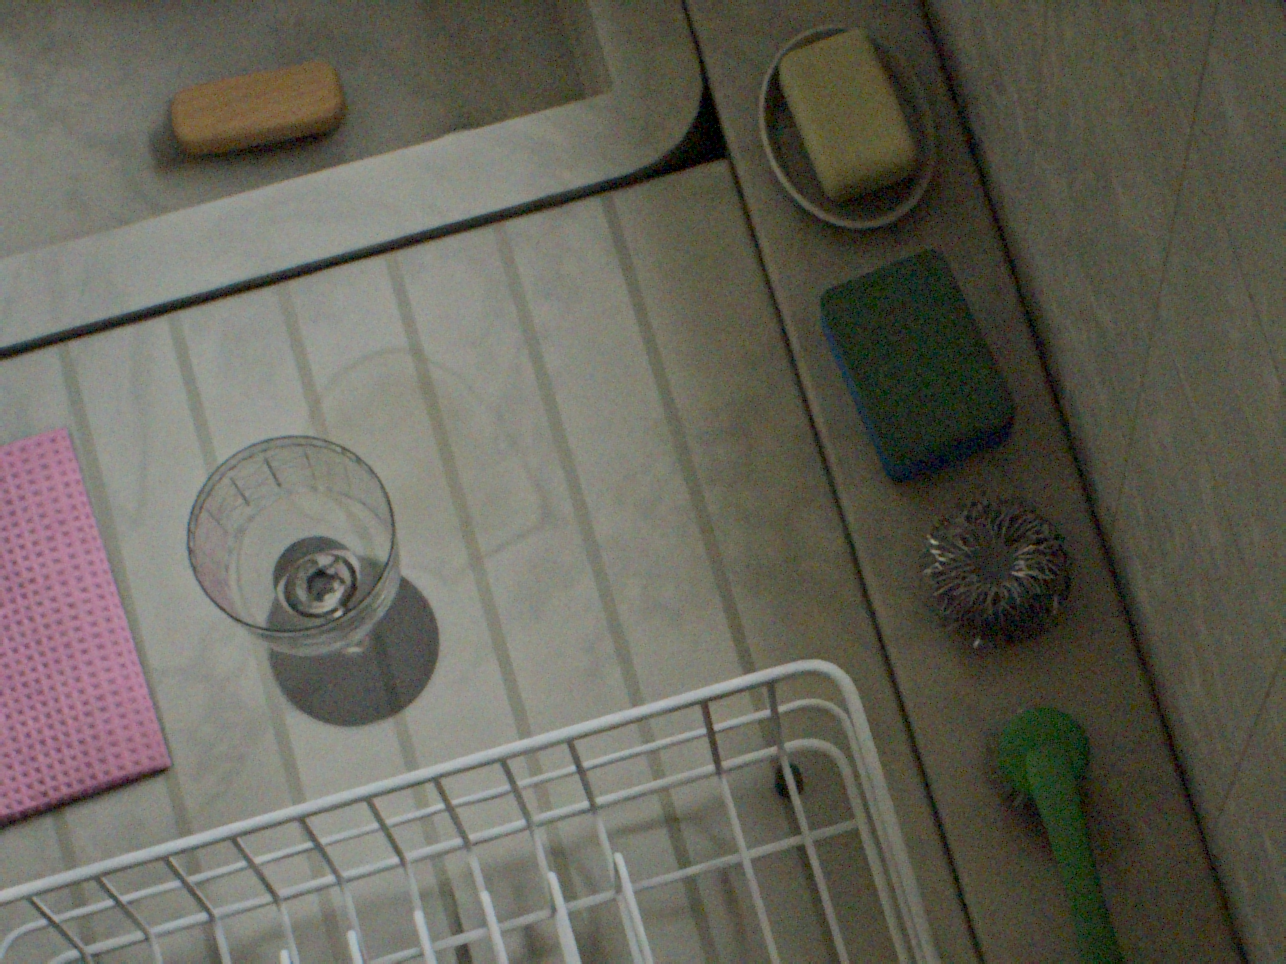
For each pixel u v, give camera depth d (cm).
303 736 144.2
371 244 149.6
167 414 148.2
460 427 148.0
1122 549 141.5
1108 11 111.3
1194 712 135.2
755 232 150.0
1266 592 113.2
